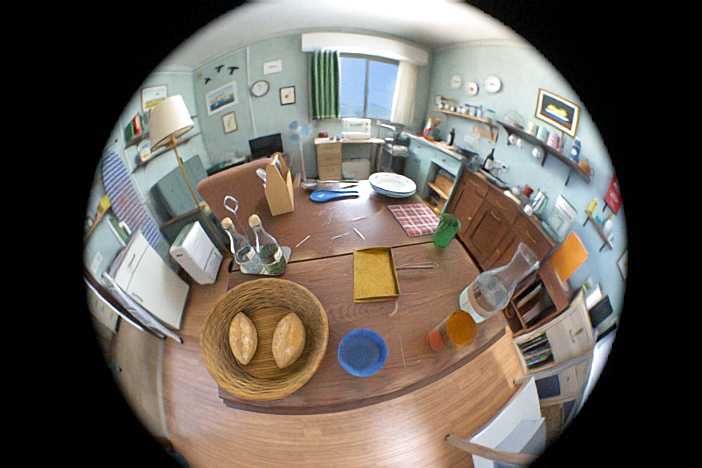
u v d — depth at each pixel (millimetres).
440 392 685
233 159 1713
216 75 607
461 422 496
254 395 153
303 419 577
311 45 735
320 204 618
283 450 390
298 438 477
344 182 727
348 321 324
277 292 315
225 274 1211
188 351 666
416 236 510
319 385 232
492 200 975
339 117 1659
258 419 512
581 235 322
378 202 642
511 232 846
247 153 1796
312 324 300
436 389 704
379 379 244
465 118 1207
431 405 633
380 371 255
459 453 310
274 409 197
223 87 830
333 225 531
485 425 338
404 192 605
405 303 354
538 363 513
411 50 864
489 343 287
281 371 237
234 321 254
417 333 306
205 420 340
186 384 470
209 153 1500
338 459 396
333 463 370
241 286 282
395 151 1816
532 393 319
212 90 770
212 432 293
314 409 211
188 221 923
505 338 855
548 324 487
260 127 1574
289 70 1037
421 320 325
